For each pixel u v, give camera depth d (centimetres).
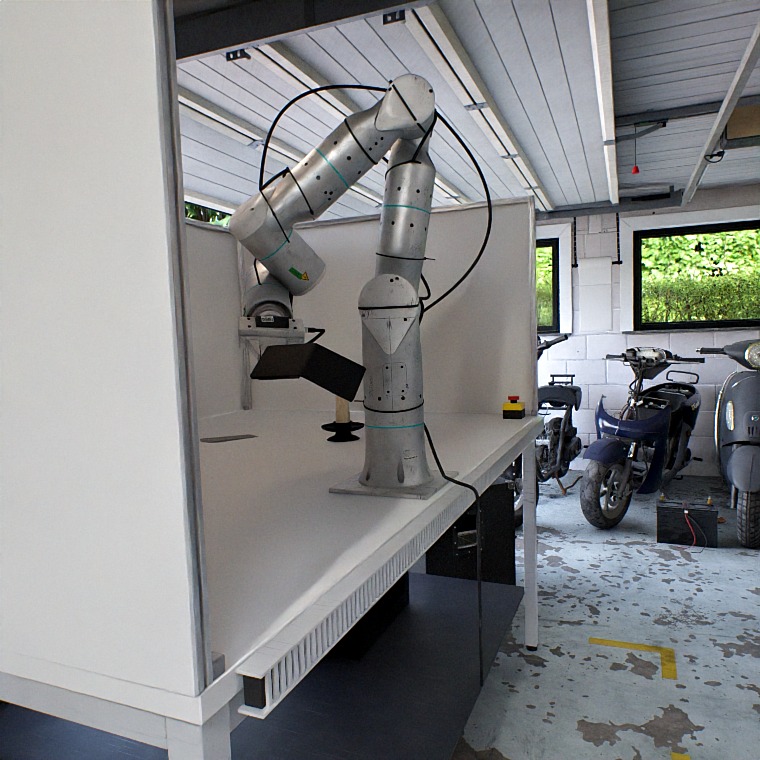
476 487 132.5
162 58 50.2
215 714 57.9
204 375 251.5
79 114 53.1
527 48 209.3
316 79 223.9
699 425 490.7
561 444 443.3
